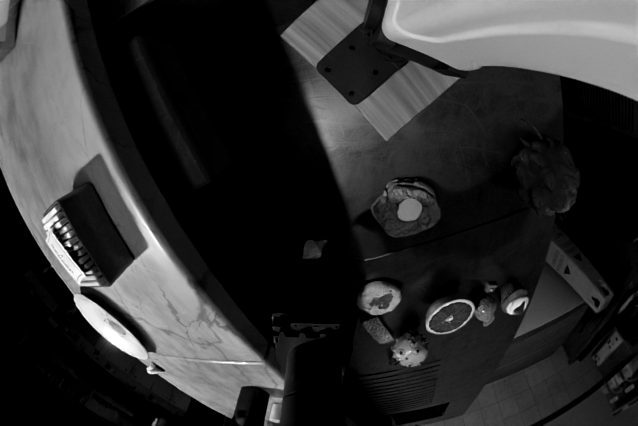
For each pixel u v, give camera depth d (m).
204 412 4.173
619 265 0.451
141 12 0.210
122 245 0.190
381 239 0.369
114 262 0.176
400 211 0.321
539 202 0.215
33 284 1.360
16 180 0.182
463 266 0.380
